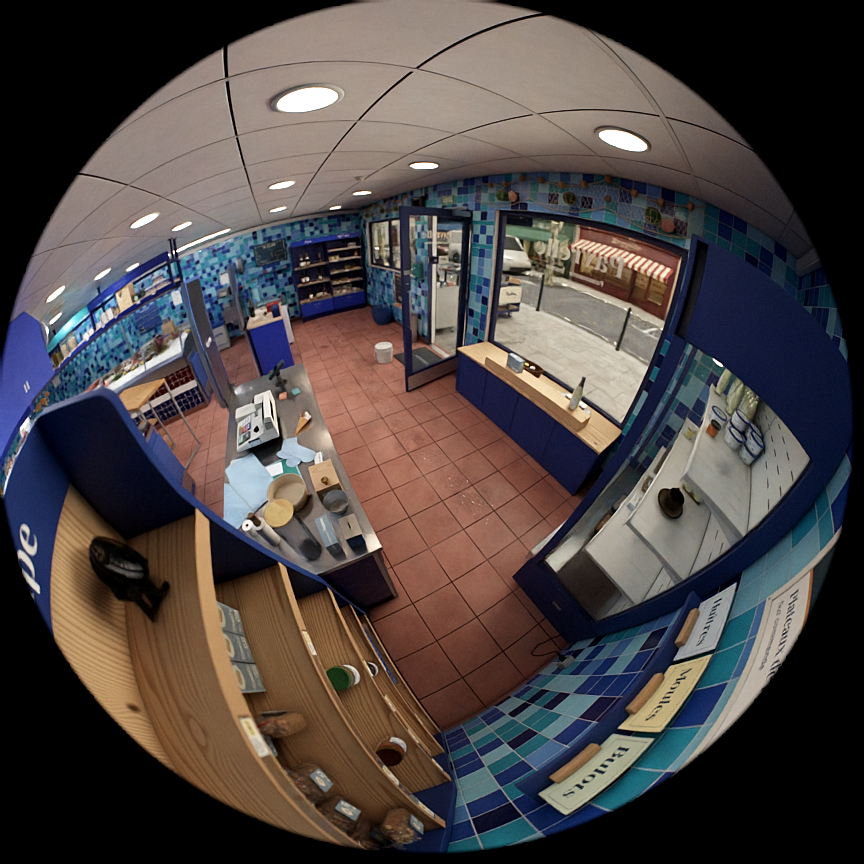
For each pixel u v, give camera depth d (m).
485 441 2.573
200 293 1.244
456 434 2.649
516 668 1.079
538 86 0.272
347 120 0.624
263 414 1.207
